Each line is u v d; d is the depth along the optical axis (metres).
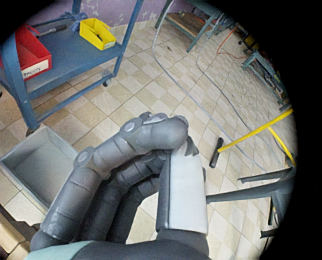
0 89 0.662
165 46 1.600
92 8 0.881
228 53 2.482
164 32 1.790
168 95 1.211
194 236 0.052
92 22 0.686
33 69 0.463
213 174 1.026
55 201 0.073
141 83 1.153
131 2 1.112
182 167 0.071
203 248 0.050
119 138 0.080
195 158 0.075
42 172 0.650
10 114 0.700
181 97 1.267
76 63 0.595
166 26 1.927
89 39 0.675
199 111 1.278
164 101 1.160
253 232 0.949
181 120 0.069
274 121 0.724
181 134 0.065
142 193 0.110
